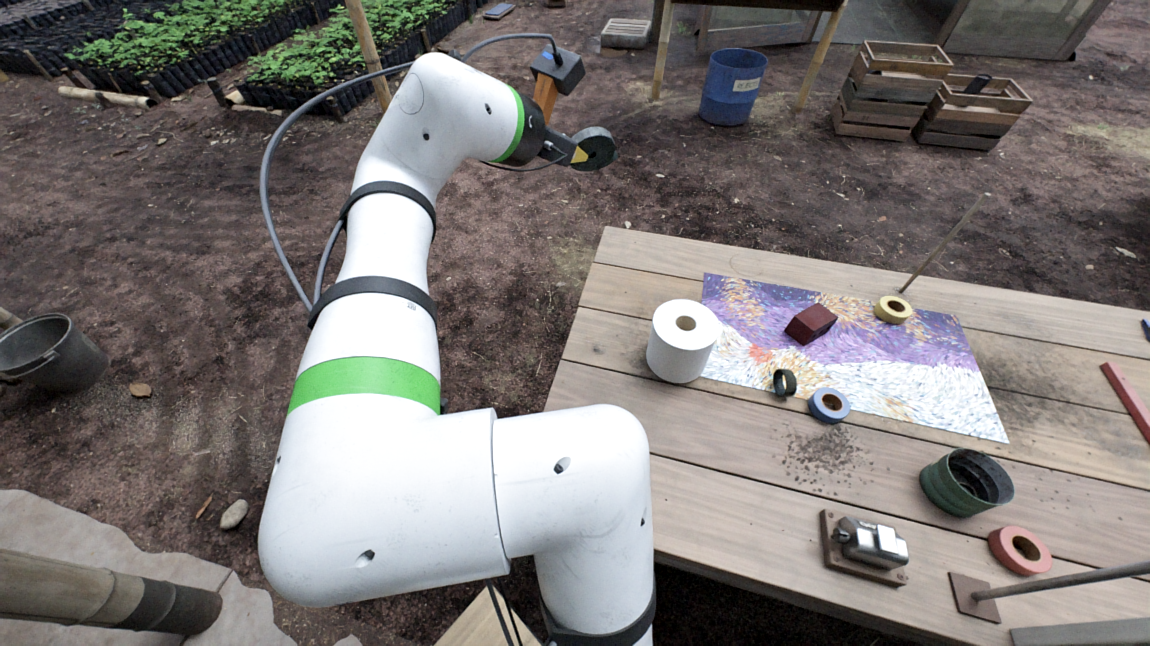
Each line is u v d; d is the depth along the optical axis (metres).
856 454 0.731
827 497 0.688
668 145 2.956
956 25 4.367
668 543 0.649
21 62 3.946
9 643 1.232
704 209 2.481
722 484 0.703
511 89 0.555
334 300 0.393
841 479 0.704
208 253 2.322
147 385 1.775
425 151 0.504
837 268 1.021
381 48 3.826
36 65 3.827
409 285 0.417
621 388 0.823
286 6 4.722
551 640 0.345
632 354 0.874
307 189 2.702
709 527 0.662
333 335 0.358
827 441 0.746
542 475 0.295
